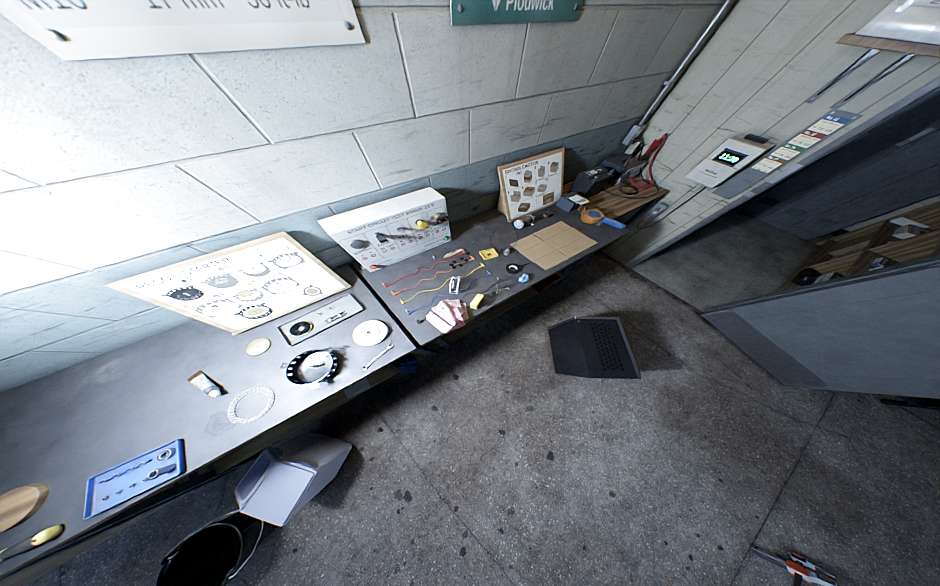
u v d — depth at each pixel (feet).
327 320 2.598
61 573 3.148
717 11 2.760
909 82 2.392
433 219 2.763
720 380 5.018
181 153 1.397
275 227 2.124
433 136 2.185
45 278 1.560
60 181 1.245
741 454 4.247
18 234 1.327
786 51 2.768
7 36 0.883
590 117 3.203
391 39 1.459
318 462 3.239
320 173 1.927
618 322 4.082
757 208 8.231
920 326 3.213
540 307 5.918
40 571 2.724
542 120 2.764
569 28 1.996
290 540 3.407
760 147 3.211
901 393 3.612
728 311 5.305
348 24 1.296
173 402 2.085
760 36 2.825
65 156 1.185
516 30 1.791
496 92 2.143
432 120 2.048
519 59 1.995
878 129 5.669
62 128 1.112
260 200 1.858
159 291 1.928
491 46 1.794
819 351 4.238
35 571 2.723
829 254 7.036
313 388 2.077
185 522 3.472
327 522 3.530
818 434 4.486
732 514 3.764
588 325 4.025
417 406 4.496
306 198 2.045
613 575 3.333
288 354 2.374
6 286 1.490
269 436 3.567
